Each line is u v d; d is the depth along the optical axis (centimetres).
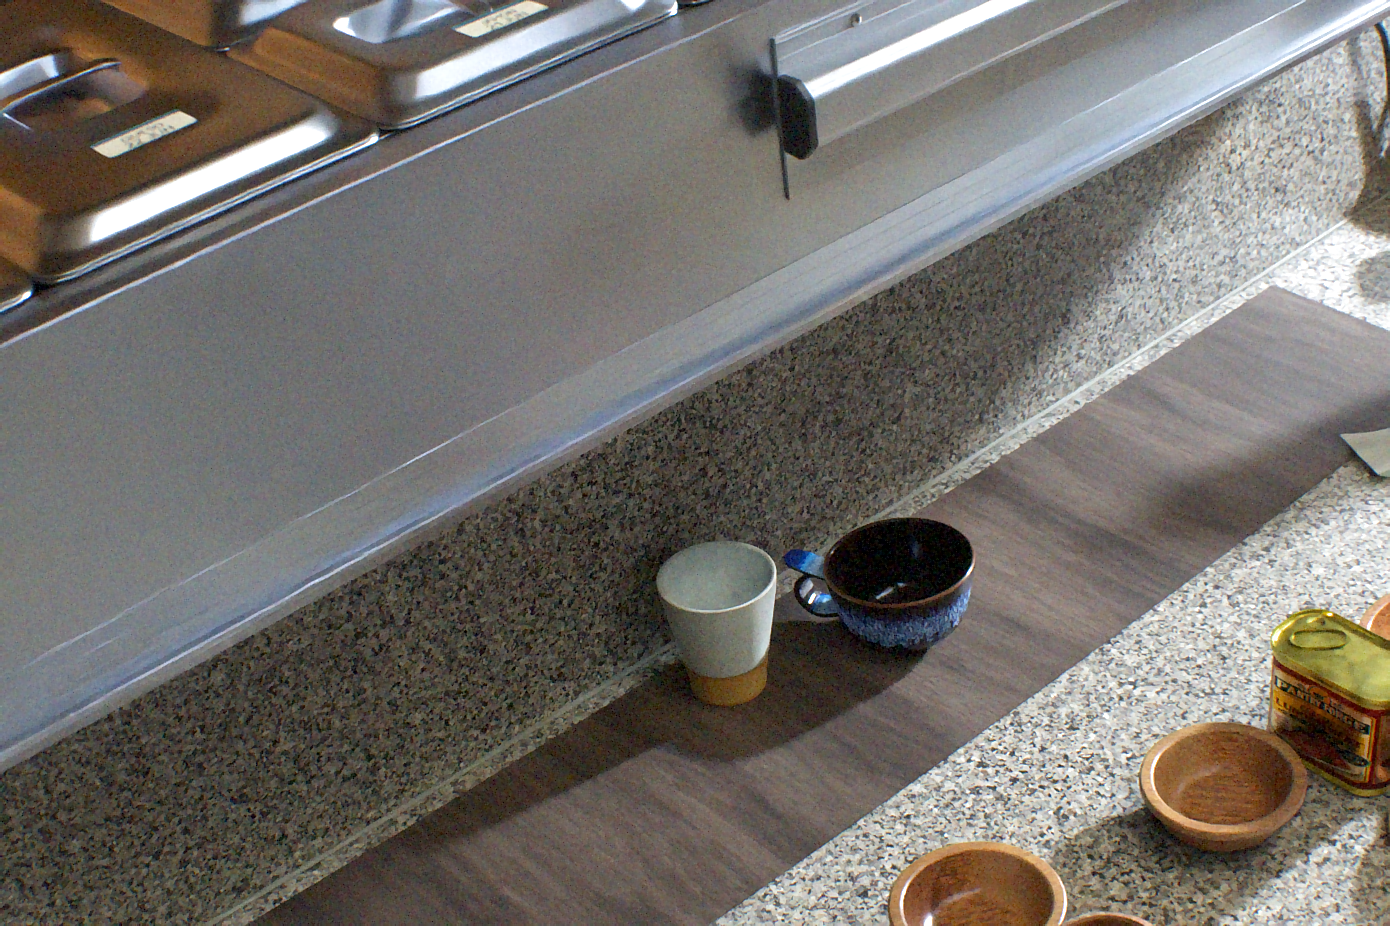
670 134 104.7
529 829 140.1
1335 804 133.6
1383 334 179.6
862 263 119.7
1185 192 177.8
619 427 115.2
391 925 133.7
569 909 133.5
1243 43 134.9
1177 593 153.7
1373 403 171.0
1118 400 175.3
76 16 110.6
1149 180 173.8
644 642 153.2
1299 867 129.4
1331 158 191.7
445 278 98.7
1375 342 178.7
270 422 95.1
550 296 103.3
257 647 130.2
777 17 106.5
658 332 108.9
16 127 98.7
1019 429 173.3
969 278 162.7
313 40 103.2
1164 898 128.8
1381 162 198.1
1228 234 184.4
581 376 106.7
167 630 97.0
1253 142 182.1
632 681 152.1
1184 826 128.6
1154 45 127.7
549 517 142.7
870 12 110.3
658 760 144.6
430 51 100.1
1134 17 125.0
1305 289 187.4
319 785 137.5
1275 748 133.5
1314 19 140.8
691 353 113.3
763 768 142.8
